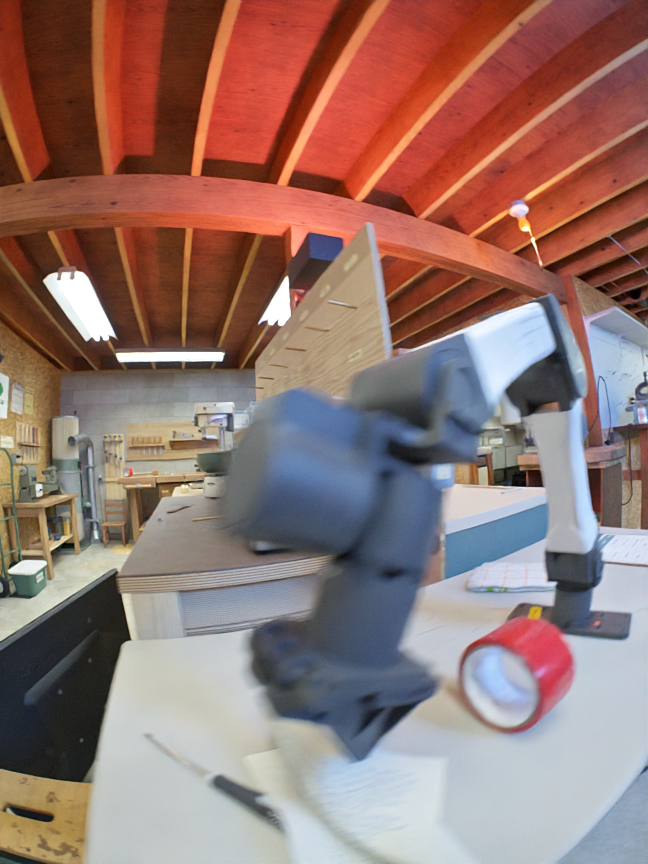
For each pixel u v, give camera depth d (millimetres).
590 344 2125
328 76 816
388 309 3461
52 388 3624
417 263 2349
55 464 3358
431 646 417
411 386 177
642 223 1486
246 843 119
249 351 4136
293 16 649
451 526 732
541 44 588
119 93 847
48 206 1020
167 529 912
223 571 574
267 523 128
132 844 94
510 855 71
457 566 734
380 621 152
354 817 123
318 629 161
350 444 159
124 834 102
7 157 932
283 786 176
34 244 1696
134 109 974
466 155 1268
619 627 300
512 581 567
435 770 153
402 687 143
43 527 2347
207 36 694
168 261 2329
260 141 1326
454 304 3080
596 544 351
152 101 959
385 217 1604
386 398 193
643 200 1206
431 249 1689
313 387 1154
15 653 511
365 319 816
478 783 159
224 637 486
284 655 152
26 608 1681
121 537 4026
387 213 1614
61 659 681
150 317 3299
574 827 69
